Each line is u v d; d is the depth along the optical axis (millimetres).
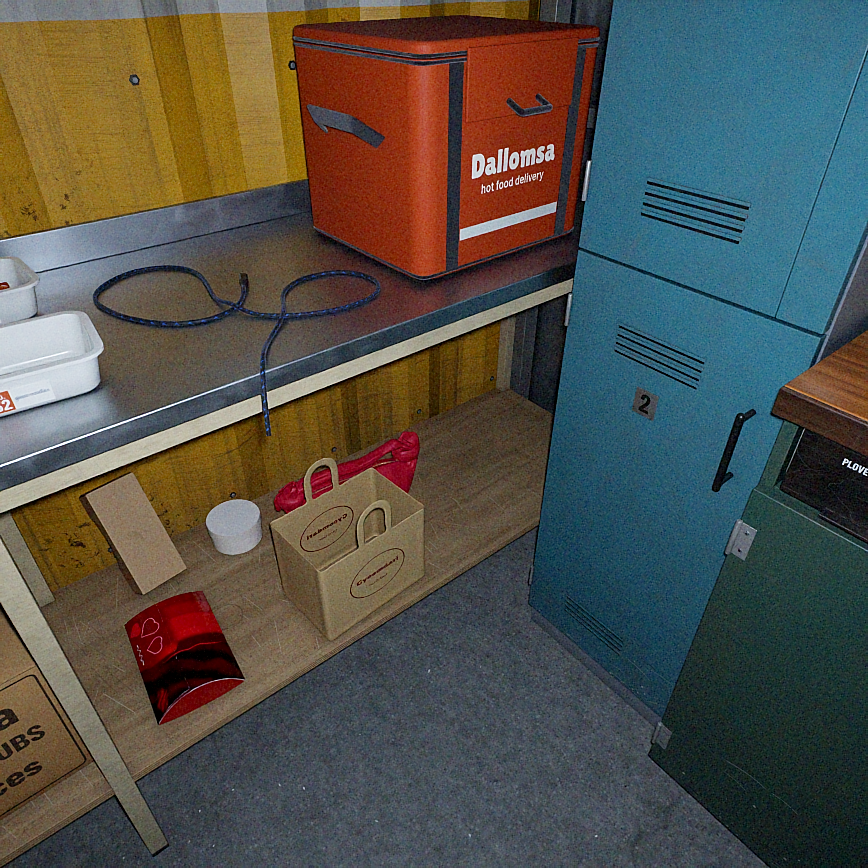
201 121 1133
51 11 929
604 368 1056
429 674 1443
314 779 1258
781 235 764
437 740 1321
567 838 1174
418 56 810
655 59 803
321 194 1106
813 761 907
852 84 656
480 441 1723
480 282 1001
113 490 1244
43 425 693
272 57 1123
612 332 1016
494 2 1363
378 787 1246
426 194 917
